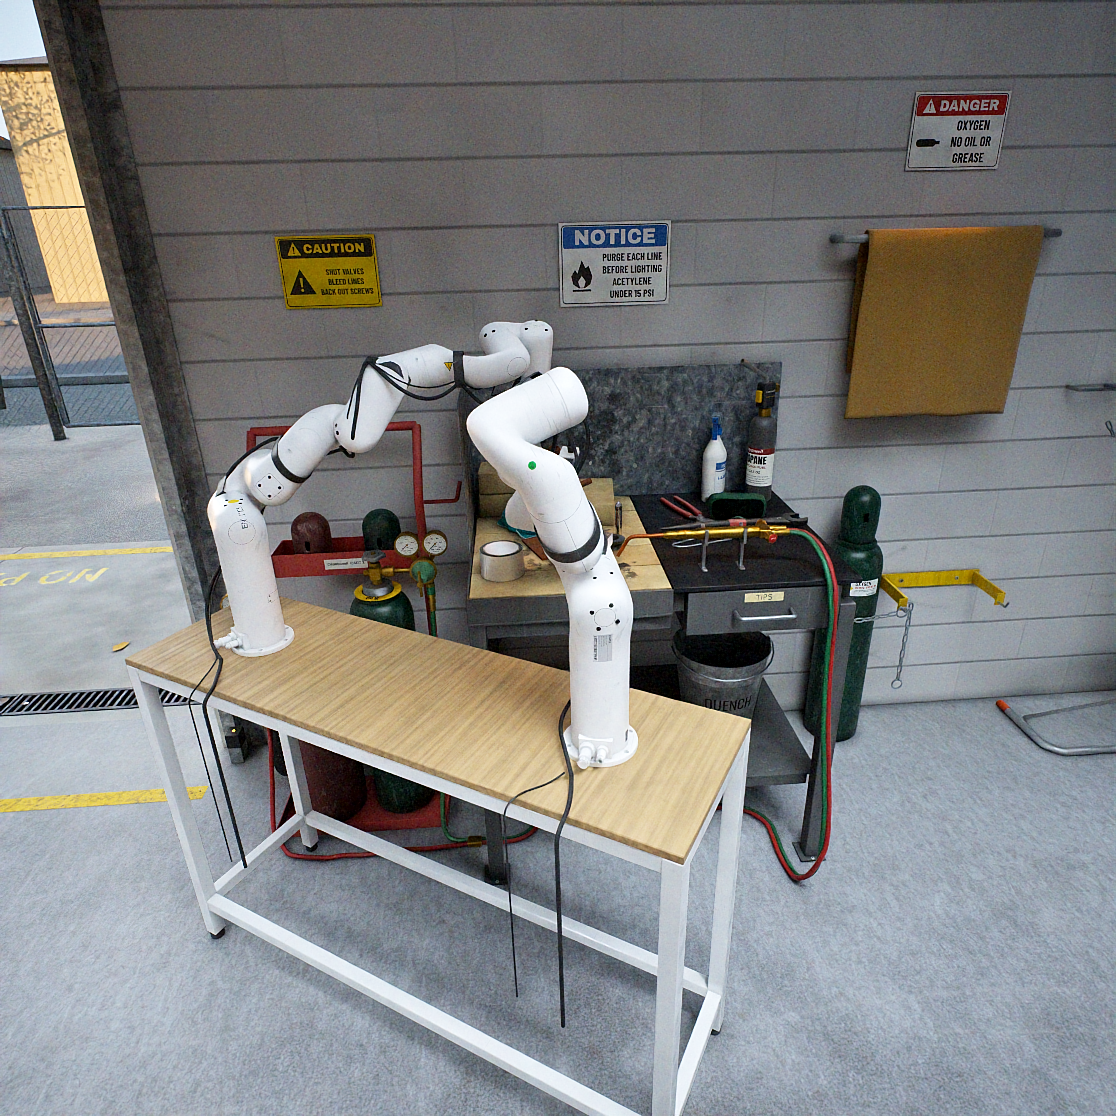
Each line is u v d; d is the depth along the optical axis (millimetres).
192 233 1931
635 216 1992
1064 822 2161
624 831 1072
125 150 1844
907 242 1977
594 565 1090
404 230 1965
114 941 1867
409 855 1925
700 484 2276
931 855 2060
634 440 2205
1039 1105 1474
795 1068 1549
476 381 1523
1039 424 2313
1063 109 1964
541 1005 1688
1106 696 2721
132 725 2694
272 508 2242
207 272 1970
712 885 1983
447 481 2248
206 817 2258
